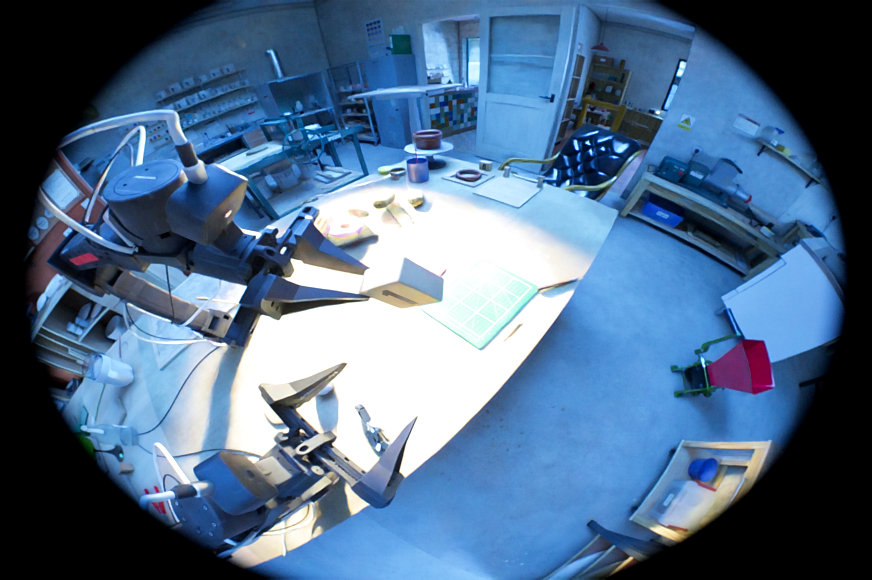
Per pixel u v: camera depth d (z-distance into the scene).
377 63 2.017
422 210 0.778
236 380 0.416
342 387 0.414
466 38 3.650
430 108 2.838
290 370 0.437
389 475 0.131
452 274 0.588
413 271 0.172
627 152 1.219
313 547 0.463
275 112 2.517
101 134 1.007
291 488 0.118
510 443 0.859
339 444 0.338
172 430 0.310
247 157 1.361
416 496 0.709
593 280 1.431
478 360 0.441
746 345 0.590
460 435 0.904
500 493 0.697
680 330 1.121
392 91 1.480
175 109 1.648
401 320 0.510
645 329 1.163
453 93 2.872
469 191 0.849
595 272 1.474
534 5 0.887
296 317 0.525
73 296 0.771
